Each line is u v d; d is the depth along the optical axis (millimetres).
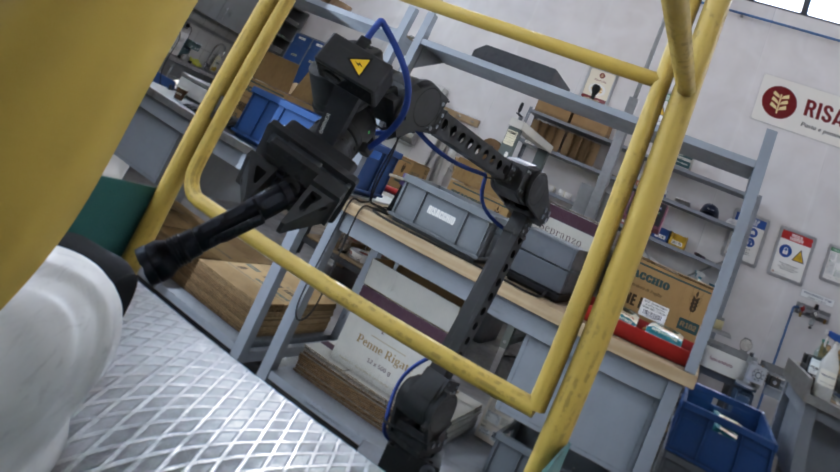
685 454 2227
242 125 2500
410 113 691
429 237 2126
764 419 2524
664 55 781
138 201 890
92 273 534
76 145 79
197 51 6400
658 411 1649
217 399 672
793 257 5376
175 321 810
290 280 2684
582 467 2059
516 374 1826
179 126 2539
